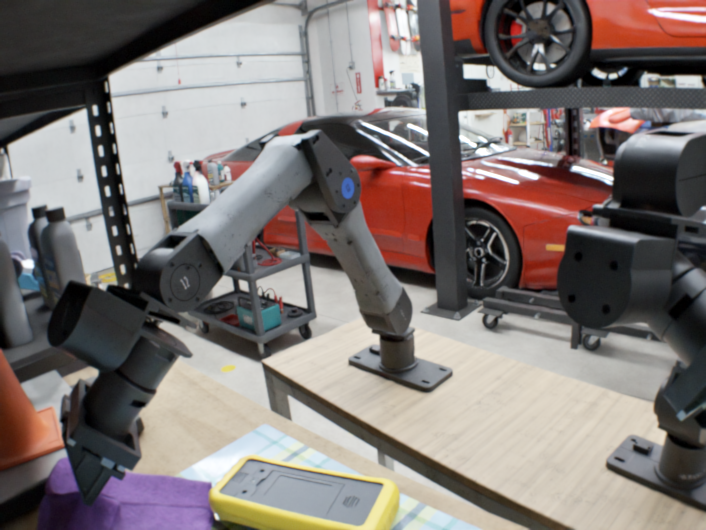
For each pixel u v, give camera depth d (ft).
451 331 9.869
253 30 20.353
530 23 9.075
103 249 16.928
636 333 7.741
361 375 2.874
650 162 1.089
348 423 2.561
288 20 21.853
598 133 20.348
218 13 1.736
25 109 2.435
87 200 16.228
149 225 18.214
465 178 10.841
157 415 2.338
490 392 2.558
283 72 21.912
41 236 3.024
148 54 2.190
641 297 0.975
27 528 1.541
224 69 19.630
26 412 1.825
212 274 1.664
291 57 22.109
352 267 2.429
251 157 15.915
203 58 18.817
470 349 3.042
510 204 9.917
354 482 1.649
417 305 11.333
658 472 1.710
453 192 9.941
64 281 2.964
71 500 1.516
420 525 1.555
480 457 2.072
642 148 1.118
